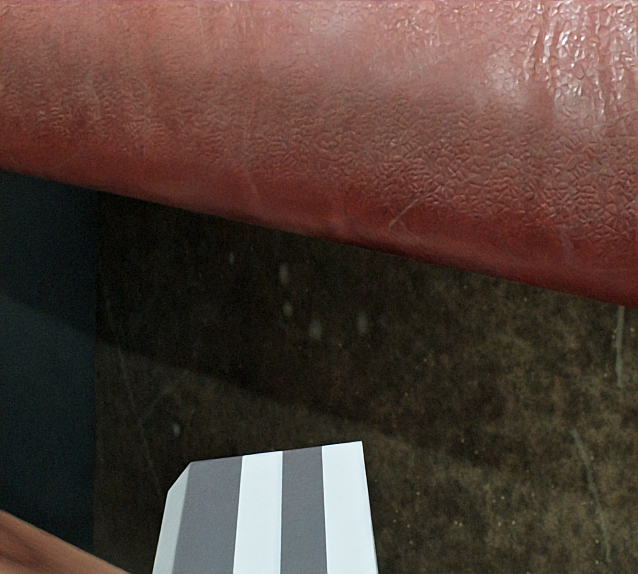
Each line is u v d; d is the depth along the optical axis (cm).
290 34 59.8
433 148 55.3
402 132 56.3
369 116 57.4
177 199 67.3
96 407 149.6
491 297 113.2
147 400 143.7
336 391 125.8
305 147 59.9
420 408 119.4
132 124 67.4
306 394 128.3
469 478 116.7
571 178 51.2
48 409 145.6
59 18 70.4
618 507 107.1
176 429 141.1
